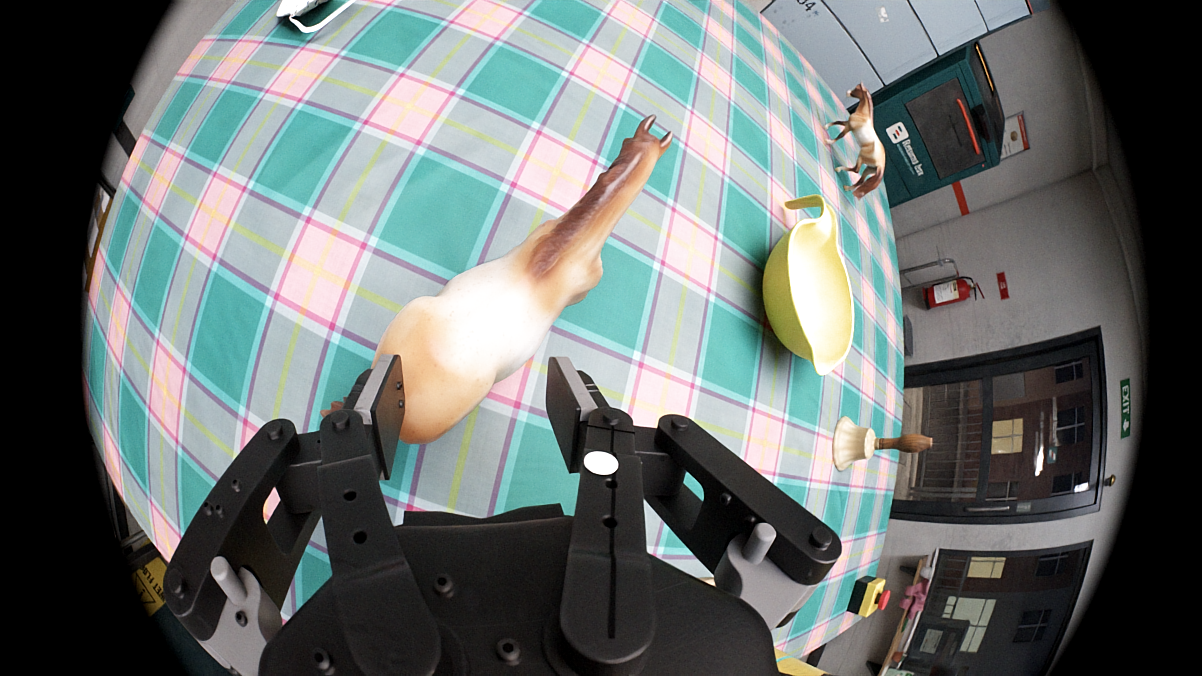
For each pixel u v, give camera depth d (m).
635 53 0.366
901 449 0.352
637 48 0.370
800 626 0.373
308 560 0.147
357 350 0.199
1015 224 1.101
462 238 0.246
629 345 0.300
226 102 0.122
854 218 0.599
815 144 0.567
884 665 0.928
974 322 1.417
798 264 0.415
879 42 0.733
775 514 0.062
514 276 0.140
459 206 0.248
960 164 0.921
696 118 0.394
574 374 0.113
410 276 0.224
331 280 0.193
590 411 0.096
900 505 1.605
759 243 0.407
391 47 0.224
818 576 0.050
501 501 0.232
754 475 0.074
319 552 0.154
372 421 0.071
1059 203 0.645
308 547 0.150
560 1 0.327
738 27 0.531
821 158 0.567
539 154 0.286
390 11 0.223
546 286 0.145
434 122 0.243
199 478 0.099
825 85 0.723
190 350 0.111
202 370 0.119
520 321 0.141
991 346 1.251
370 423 0.071
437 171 0.241
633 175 0.142
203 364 0.120
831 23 0.781
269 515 0.137
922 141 0.978
